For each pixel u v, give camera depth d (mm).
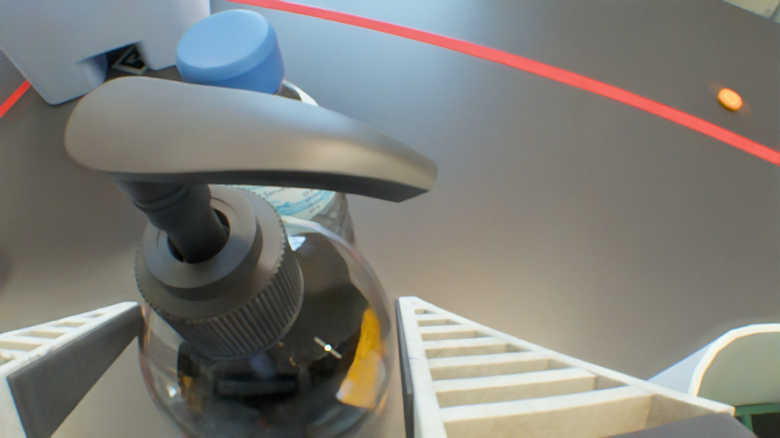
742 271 312
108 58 470
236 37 139
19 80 467
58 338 87
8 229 354
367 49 450
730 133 386
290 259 89
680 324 294
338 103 412
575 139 384
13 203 369
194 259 80
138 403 278
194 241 76
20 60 374
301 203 176
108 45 403
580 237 335
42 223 356
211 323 78
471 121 396
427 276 323
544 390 66
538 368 75
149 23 401
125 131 56
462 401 66
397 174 55
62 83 416
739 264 315
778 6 650
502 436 57
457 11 482
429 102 409
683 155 373
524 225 342
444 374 75
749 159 370
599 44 452
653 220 340
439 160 375
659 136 385
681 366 145
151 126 56
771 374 183
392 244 337
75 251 341
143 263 83
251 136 54
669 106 404
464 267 326
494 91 415
